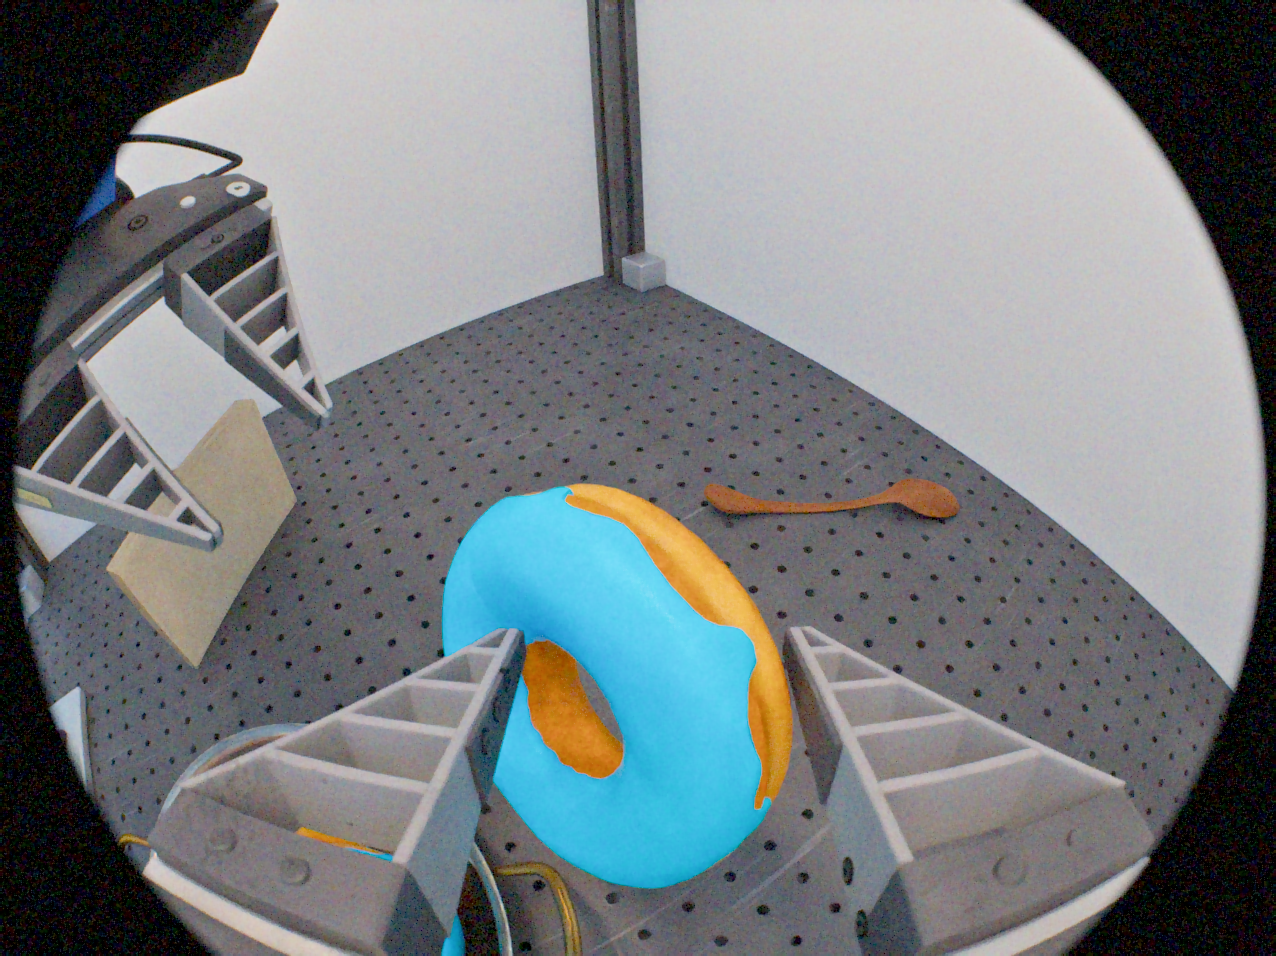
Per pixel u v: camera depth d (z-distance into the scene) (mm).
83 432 80
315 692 301
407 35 375
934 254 374
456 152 498
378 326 564
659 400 500
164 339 398
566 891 181
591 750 133
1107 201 225
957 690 288
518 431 476
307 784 63
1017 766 60
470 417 494
